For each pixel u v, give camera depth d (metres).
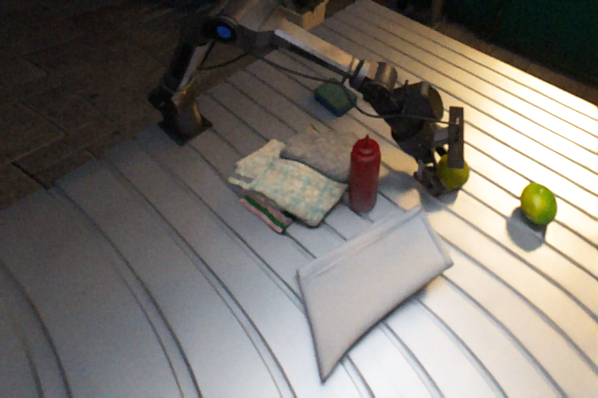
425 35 1.250
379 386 0.570
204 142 0.850
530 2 2.159
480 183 0.833
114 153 0.810
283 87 1.006
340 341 0.572
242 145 0.853
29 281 0.664
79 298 0.641
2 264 0.686
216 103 0.957
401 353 0.593
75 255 0.678
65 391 0.597
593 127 0.996
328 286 0.617
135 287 0.651
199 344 0.593
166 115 0.817
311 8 1.962
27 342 0.631
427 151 0.755
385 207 0.769
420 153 0.729
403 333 0.608
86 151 1.584
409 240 0.659
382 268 0.633
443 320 0.626
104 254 0.675
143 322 0.613
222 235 0.696
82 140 1.621
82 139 1.625
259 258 0.679
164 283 0.641
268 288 0.638
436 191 0.808
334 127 0.917
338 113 0.933
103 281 0.650
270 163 0.753
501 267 0.697
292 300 0.629
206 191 0.759
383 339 0.601
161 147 0.829
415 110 0.679
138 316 0.618
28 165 1.549
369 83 0.661
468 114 0.991
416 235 0.664
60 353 0.608
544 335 0.631
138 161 0.798
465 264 0.695
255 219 0.725
